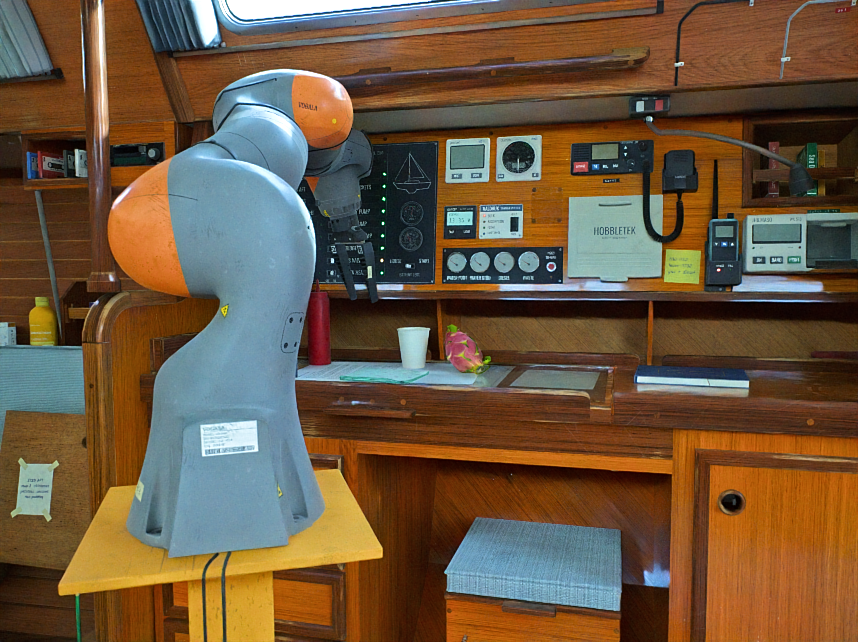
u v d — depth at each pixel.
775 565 1.176
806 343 1.826
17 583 2.052
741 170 1.594
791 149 1.745
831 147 1.722
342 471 1.365
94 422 1.344
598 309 1.962
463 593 1.393
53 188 1.761
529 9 1.363
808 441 1.160
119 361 1.398
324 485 1.035
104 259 1.346
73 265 2.349
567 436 1.259
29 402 1.961
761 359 1.641
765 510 1.173
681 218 1.596
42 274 2.369
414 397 1.305
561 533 1.581
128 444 1.428
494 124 1.729
